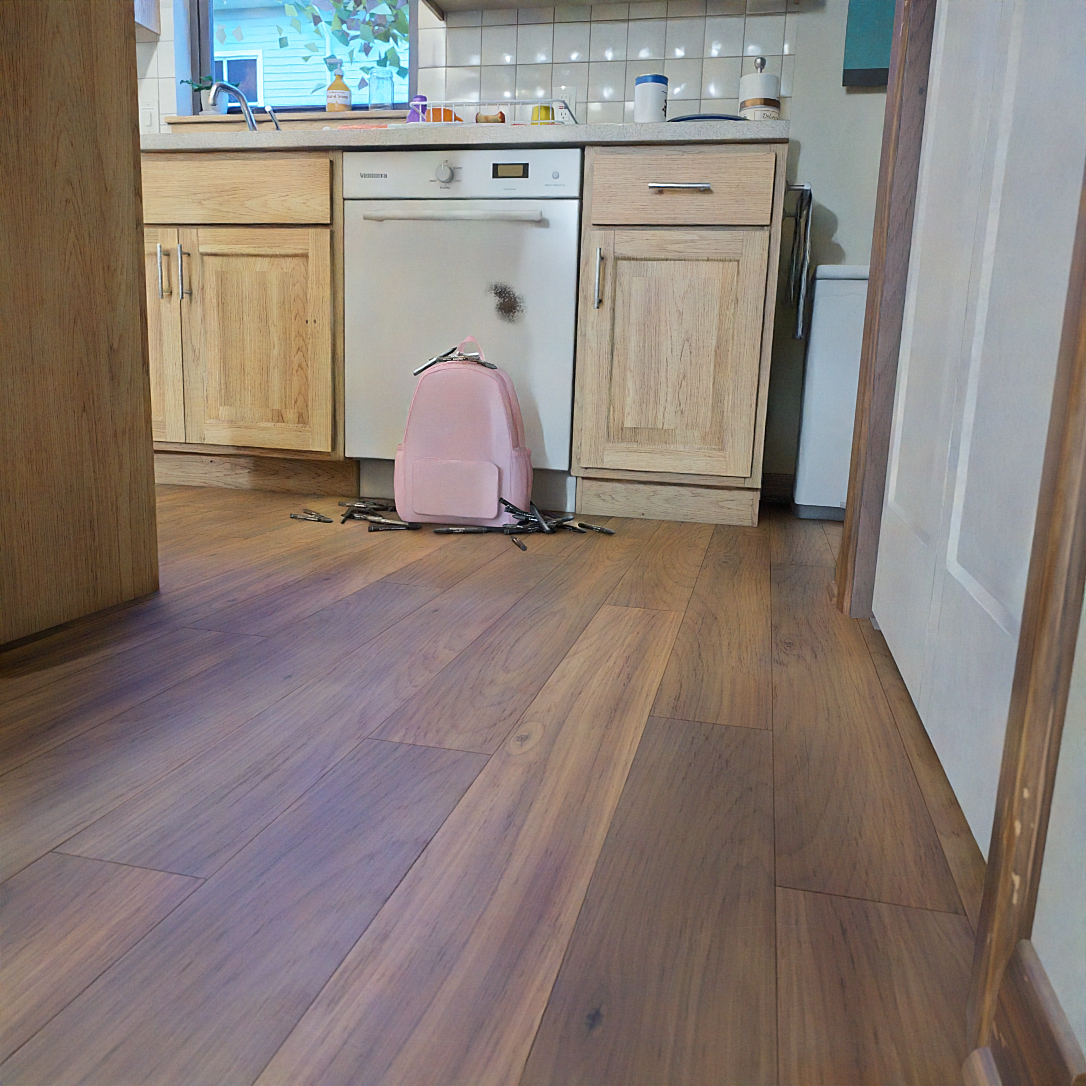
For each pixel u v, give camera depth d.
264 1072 0.473
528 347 2.238
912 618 1.060
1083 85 0.603
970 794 0.736
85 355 1.242
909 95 1.286
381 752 0.868
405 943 0.583
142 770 0.811
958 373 0.917
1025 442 0.670
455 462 2.076
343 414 2.390
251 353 2.398
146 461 1.384
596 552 1.869
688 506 2.301
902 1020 0.530
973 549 0.810
